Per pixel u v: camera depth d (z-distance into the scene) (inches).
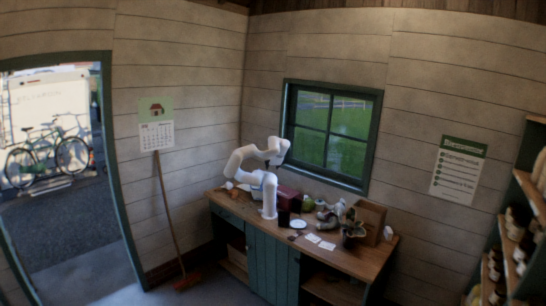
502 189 54.70
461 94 55.81
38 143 92.42
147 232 67.78
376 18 61.98
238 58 85.96
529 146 48.08
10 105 66.25
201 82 75.38
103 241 83.06
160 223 72.00
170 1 56.69
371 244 64.09
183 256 82.46
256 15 82.15
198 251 88.85
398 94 63.55
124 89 53.35
